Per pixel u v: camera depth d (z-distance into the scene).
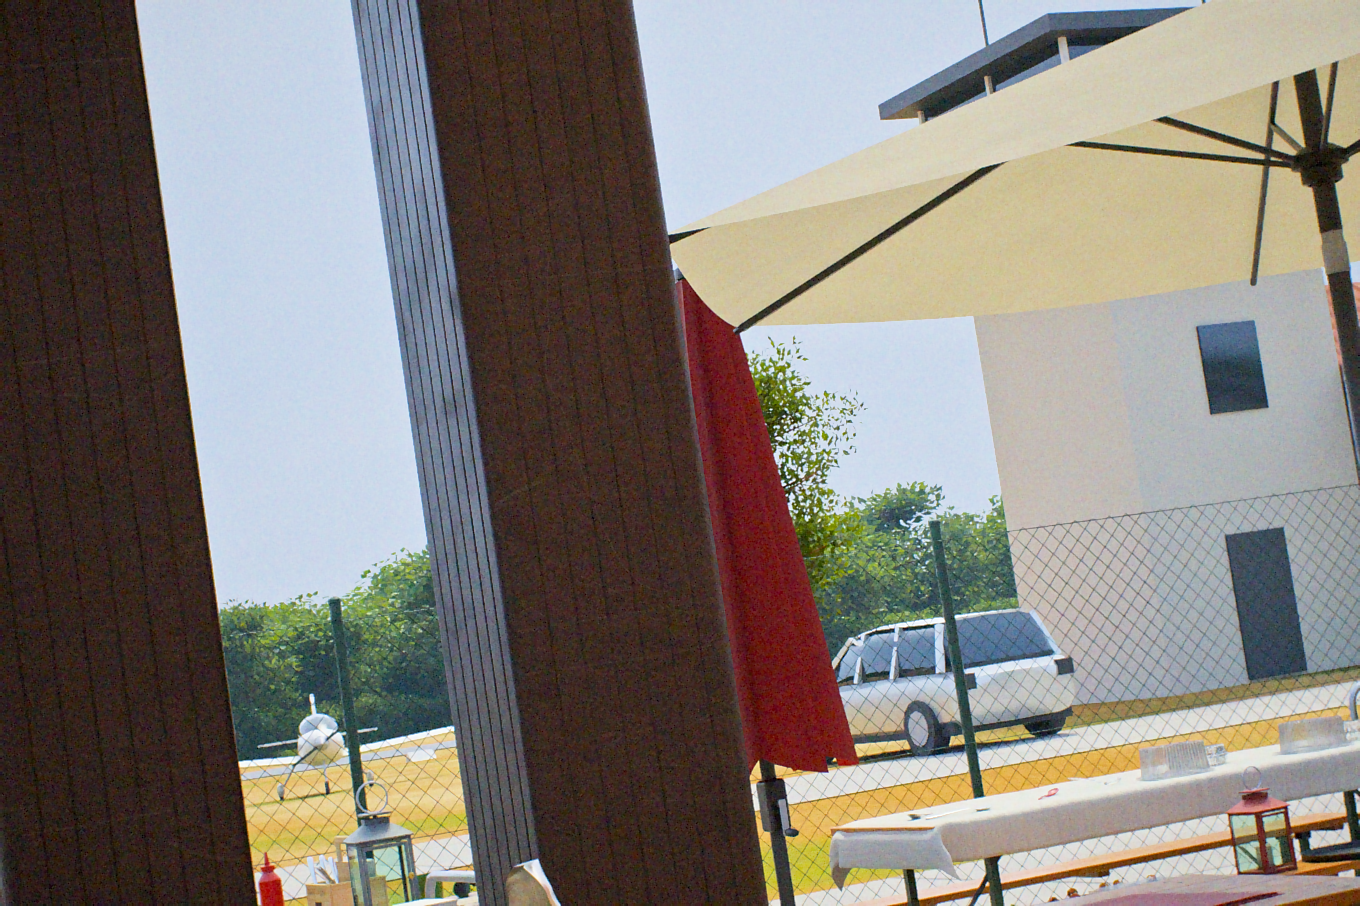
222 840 0.981
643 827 1.014
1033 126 4.734
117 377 0.989
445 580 1.068
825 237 5.701
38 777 0.958
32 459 0.972
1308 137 5.514
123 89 1.003
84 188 0.993
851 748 8.227
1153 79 4.752
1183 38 5.113
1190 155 5.690
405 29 1.043
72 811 0.961
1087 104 4.757
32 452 0.972
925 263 6.338
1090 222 6.372
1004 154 4.555
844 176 4.894
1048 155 6.019
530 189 1.031
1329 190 5.498
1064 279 6.619
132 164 1.001
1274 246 6.813
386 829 6.231
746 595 8.156
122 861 0.966
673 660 1.029
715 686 1.034
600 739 1.012
